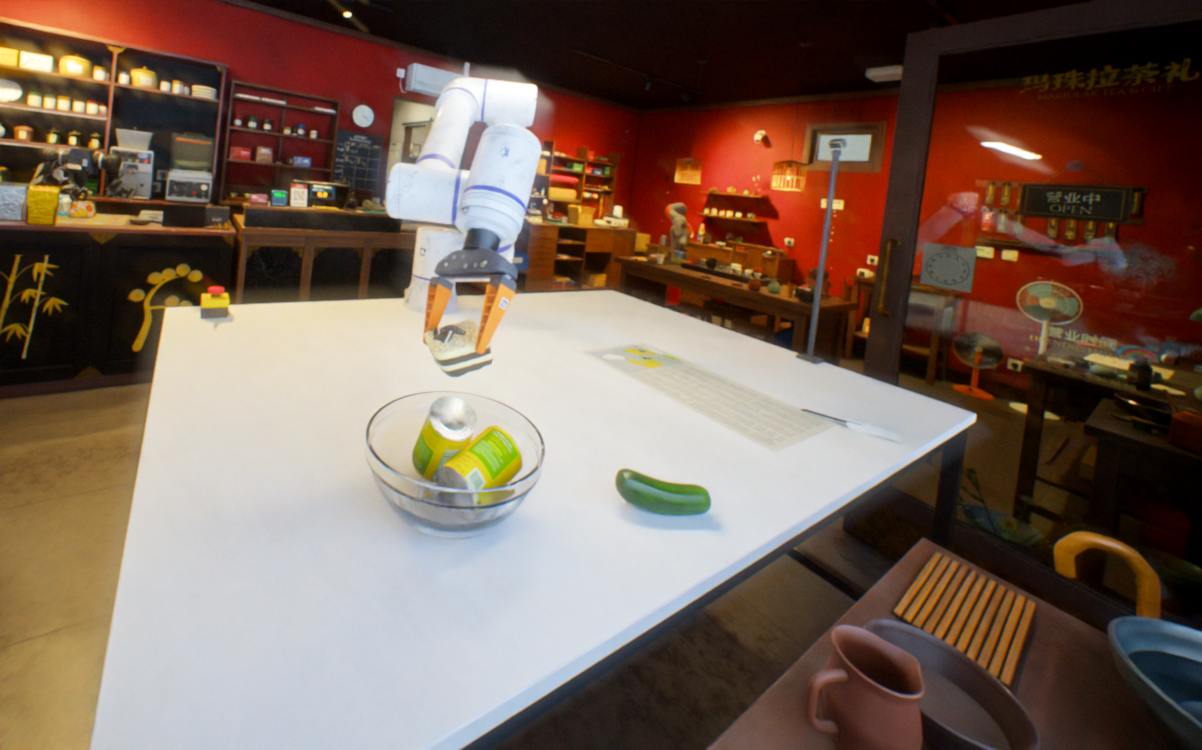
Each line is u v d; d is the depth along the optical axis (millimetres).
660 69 5019
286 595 508
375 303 1655
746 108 5991
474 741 427
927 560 687
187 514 604
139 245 2499
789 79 4843
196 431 784
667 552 634
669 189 6837
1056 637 577
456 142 984
